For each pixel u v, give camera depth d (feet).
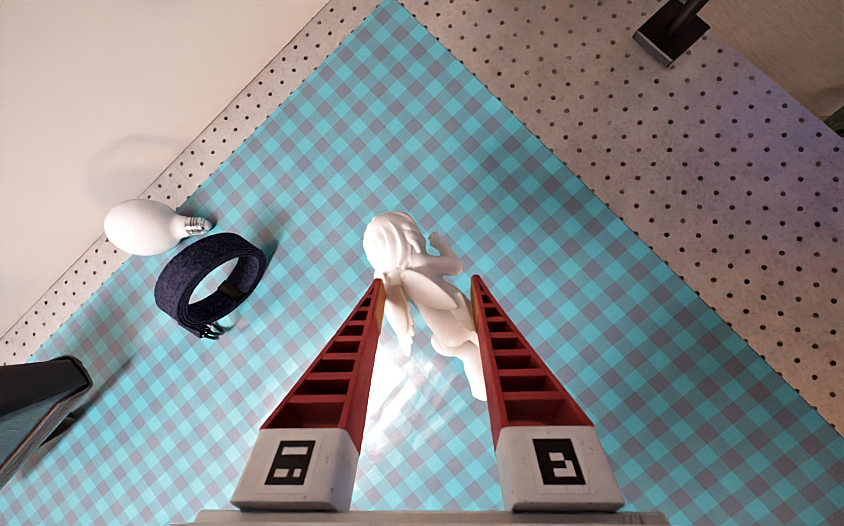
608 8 1.237
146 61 1.111
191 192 1.465
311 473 0.324
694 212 1.164
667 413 1.147
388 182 1.331
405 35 1.347
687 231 1.165
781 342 1.111
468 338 0.613
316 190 1.375
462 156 1.291
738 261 1.138
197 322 1.184
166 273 1.048
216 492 1.383
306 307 1.360
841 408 1.076
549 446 0.331
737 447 1.112
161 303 1.080
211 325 1.395
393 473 1.278
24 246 1.312
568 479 0.306
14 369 1.127
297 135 1.399
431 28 1.335
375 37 1.366
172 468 1.418
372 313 0.528
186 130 1.410
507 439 0.342
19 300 1.489
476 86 1.295
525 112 1.265
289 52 1.424
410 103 1.331
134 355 1.469
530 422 0.421
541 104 1.258
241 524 0.279
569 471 0.312
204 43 1.193
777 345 1.110
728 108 1.163
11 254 1.301
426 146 1.314
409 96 1.333
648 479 1.147
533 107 1.262
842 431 1.073
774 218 1.127
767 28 2.970
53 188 1.219
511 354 0.438
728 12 3.118
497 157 1.271
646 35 1.176
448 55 1.317
